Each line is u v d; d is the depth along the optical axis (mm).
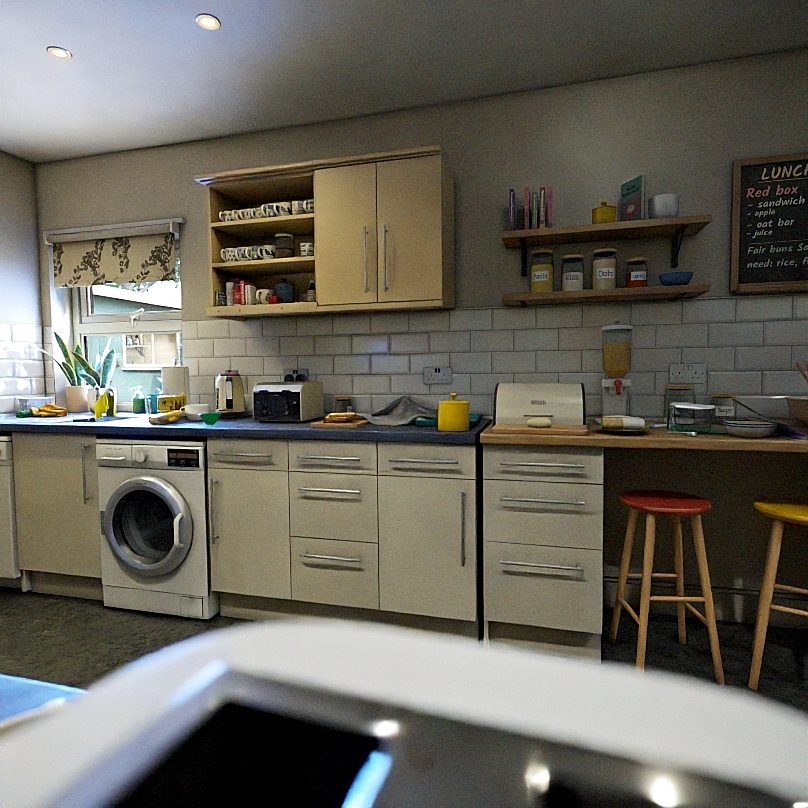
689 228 2238
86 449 2570
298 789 91
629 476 2472
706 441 1820
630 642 2217
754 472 2333
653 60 2267
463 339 2638
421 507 2129
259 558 2344
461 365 2647
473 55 2210
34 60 2224
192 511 2411
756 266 2276
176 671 105
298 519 2282
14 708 395
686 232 2304
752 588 2361
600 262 2310
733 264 2291
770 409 2296
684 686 98
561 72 2346
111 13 1937
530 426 2065
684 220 2160
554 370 2529
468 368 2639
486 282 2599
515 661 107
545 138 2488
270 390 2549
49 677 2015
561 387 2285
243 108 2632
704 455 2382
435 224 2311
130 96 2512
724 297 2318
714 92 2294
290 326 2889
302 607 2373
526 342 2556
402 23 2003
